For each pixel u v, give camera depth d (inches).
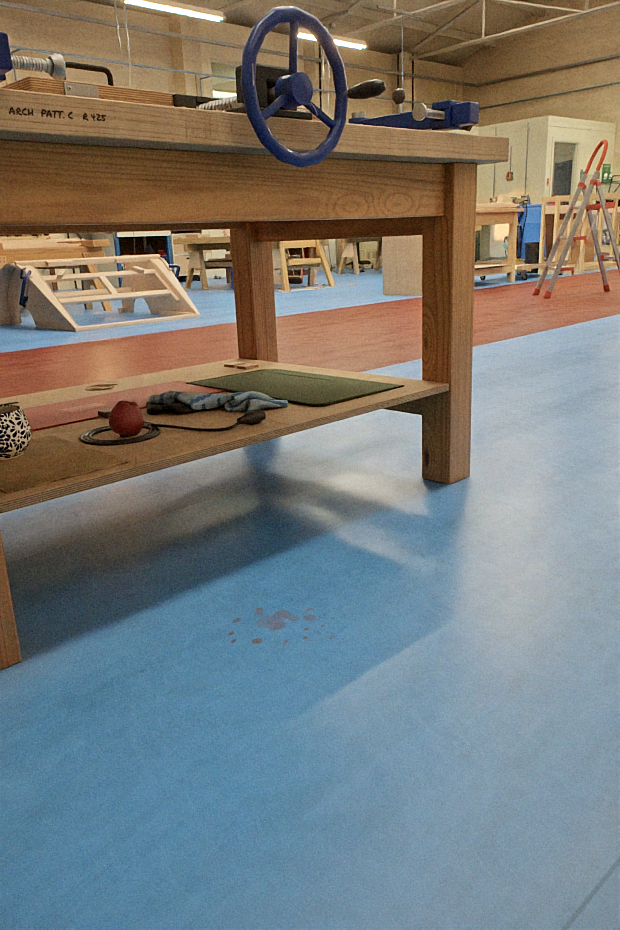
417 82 641.44
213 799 34.56
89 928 28.53
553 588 53.07
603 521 64.60
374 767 36.11
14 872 31.22
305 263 372.22
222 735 38.92
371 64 601.50
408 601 52.07
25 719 41.10
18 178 42.43
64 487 46.76
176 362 161.24
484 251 591.26
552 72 624.31
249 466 84.80
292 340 187.87
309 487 76.74
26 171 42.66
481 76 668.20
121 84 474.95
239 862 31.07
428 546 61.02
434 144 61.92
